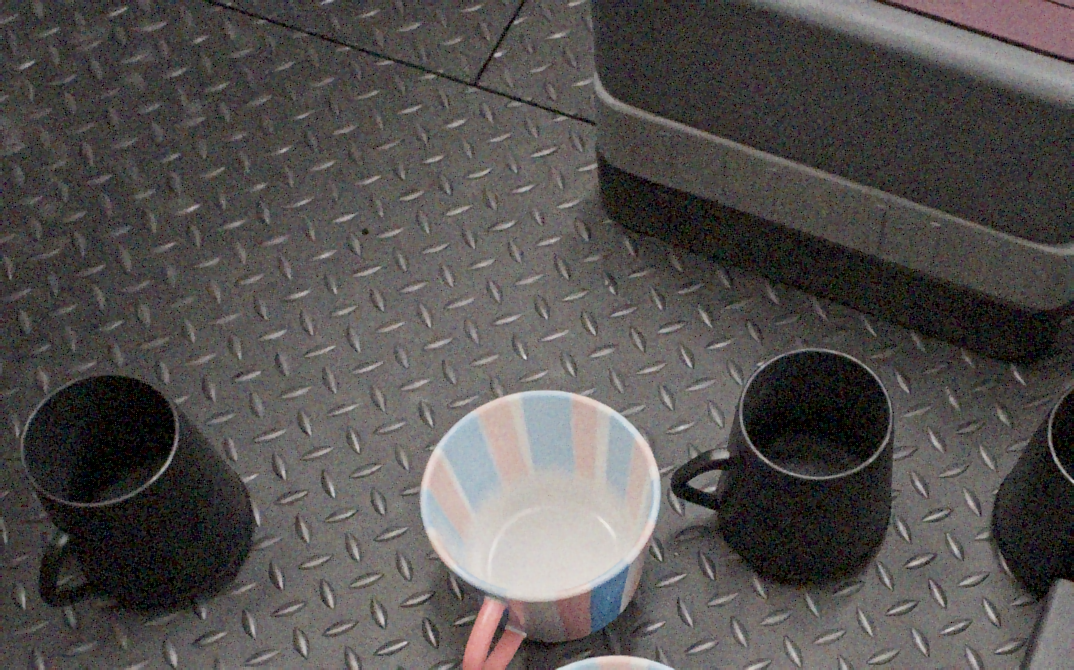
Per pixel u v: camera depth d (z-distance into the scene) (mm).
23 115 870
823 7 650
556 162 862
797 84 689
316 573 756
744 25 670
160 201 847
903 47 647
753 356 811
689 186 784
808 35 660
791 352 698
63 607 747
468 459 712
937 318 801
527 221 845
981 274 753
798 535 713
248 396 797
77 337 810
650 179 793
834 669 739
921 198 723
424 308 821
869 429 744
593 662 648
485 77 886
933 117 673
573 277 830
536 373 805
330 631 744
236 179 854
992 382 807
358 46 895
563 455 739
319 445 786
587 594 667
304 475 778
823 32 655
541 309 822
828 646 744
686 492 738
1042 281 742
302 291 824
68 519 673
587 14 907
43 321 814
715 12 670
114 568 707
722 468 717
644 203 816
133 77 883
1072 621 701
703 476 781
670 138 755
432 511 682
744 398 694
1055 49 637
